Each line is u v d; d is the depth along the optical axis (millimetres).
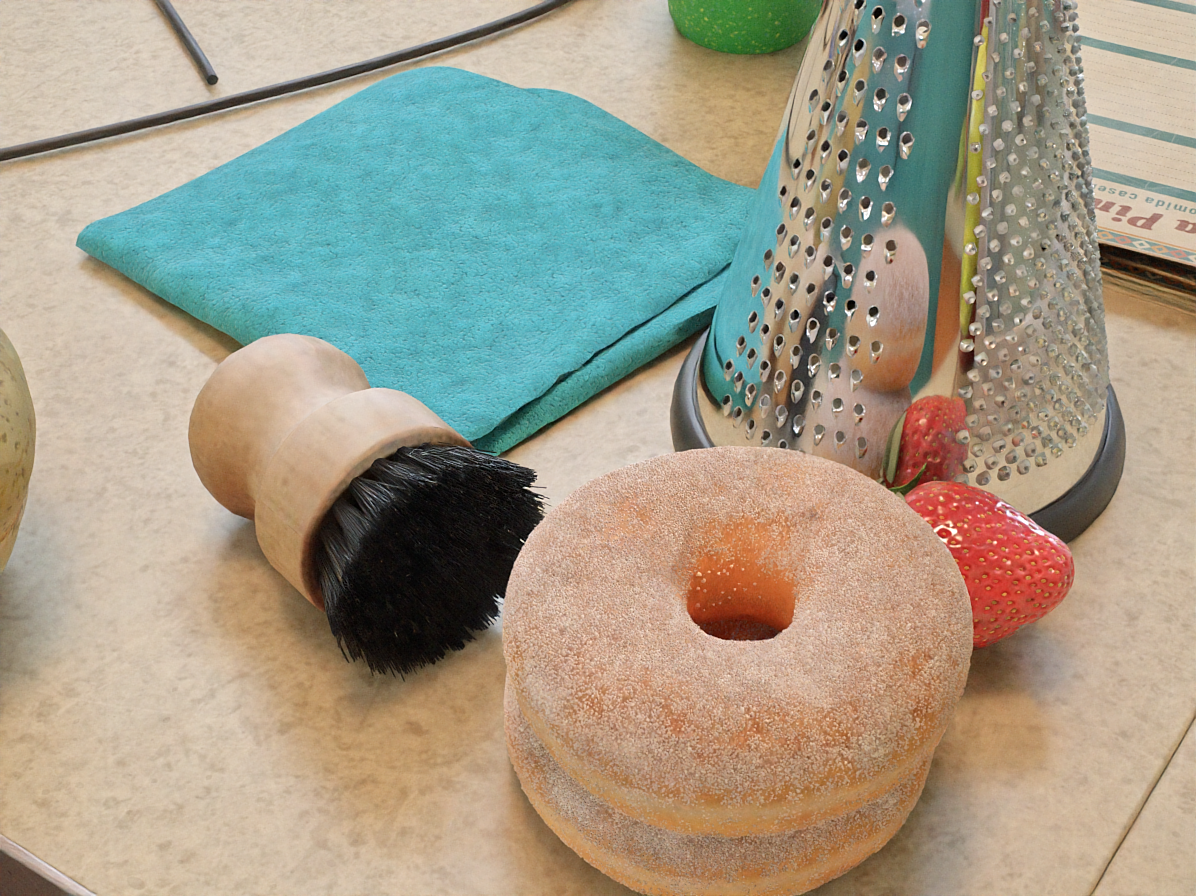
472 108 607
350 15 669
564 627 363
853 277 437
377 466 423
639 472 394
